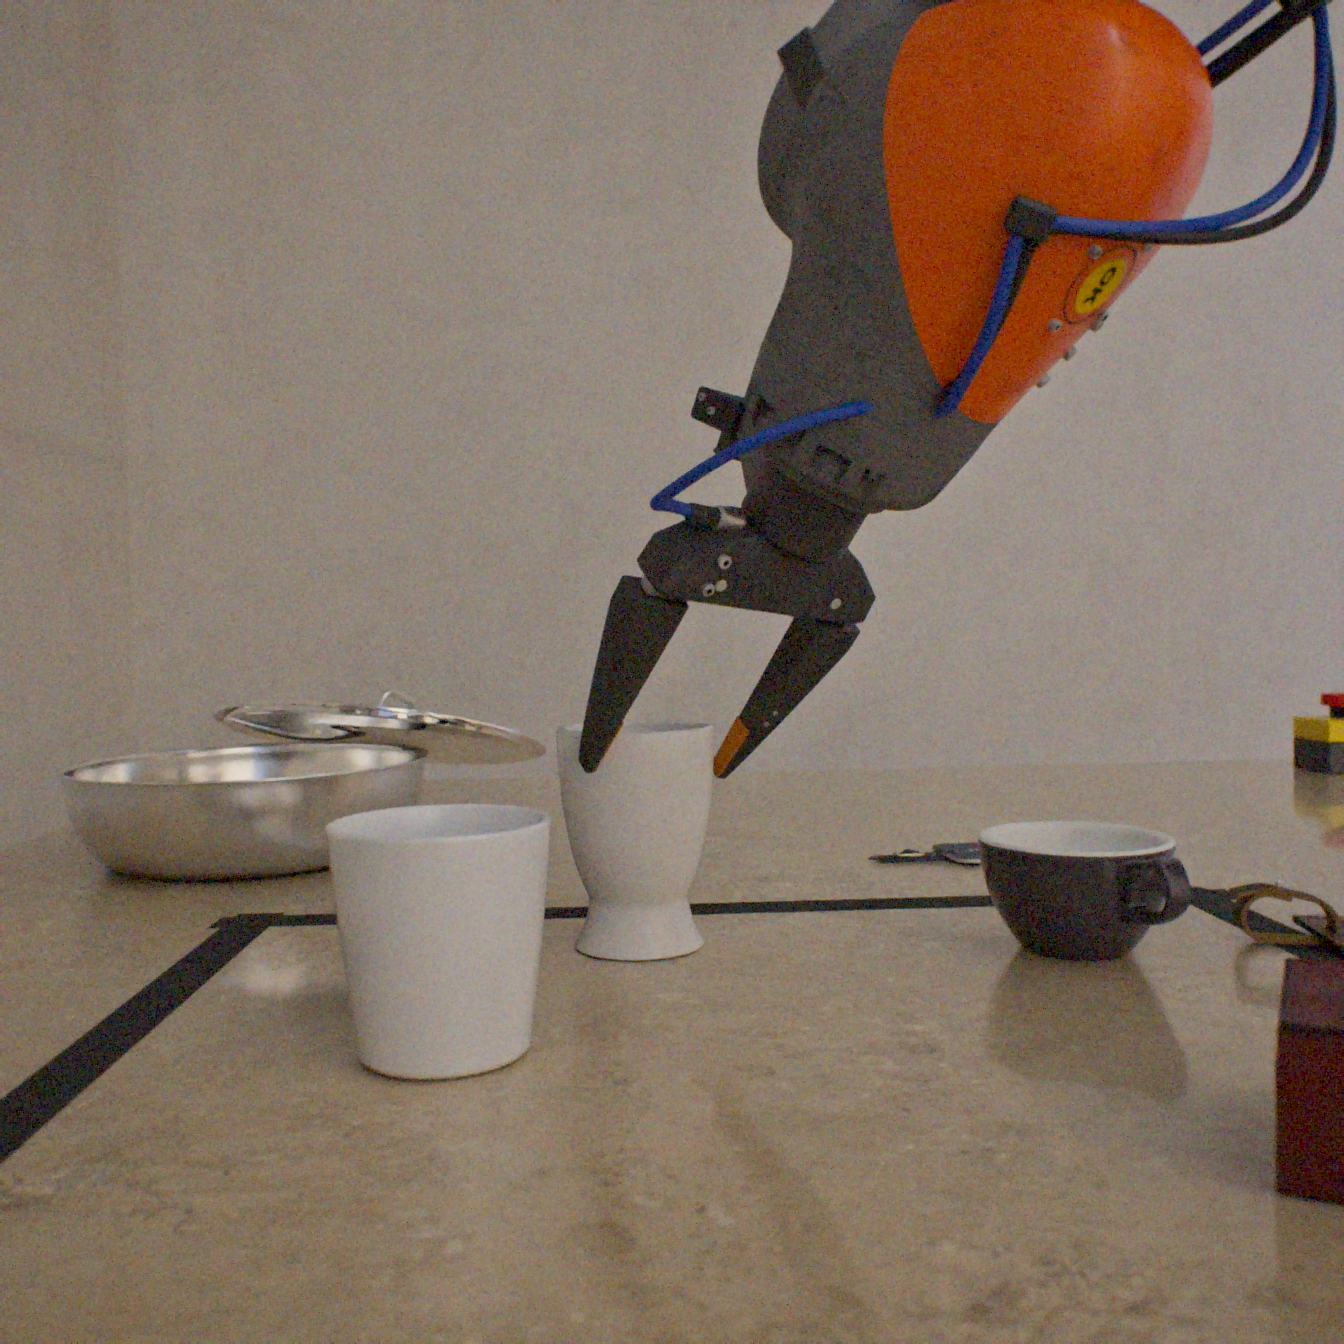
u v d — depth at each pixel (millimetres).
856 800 1169
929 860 880
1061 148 434
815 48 503
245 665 1818
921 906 741
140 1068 496
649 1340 302
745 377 1836
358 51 1789
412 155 1799
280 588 1815
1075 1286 323
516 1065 491
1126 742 1888
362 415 1811
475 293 1812
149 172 1782
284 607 1817
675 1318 312
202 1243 354
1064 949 617
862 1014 545
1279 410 1878
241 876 850
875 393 496
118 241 1784
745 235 1827
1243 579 1886
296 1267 340
